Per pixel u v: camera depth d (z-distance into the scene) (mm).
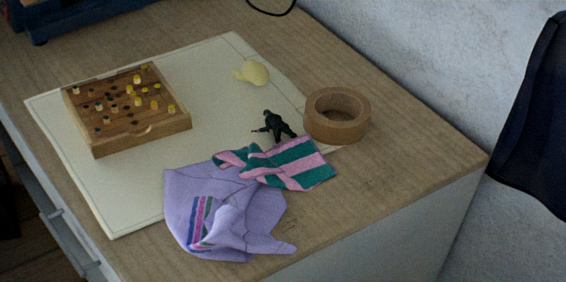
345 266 1157
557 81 995
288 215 1063
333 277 1161
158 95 1164
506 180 1187
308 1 1439
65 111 1165
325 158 1150
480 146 1238
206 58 1291
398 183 1127
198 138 1152
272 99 1231
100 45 1293
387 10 1254
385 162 1156
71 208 1030
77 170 1078
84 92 1154
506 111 1143
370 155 1163
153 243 1002
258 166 1077
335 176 1125
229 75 1265
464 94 1204
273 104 1223
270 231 1037
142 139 1120
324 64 1310
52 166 1080
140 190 1066
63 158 1091
